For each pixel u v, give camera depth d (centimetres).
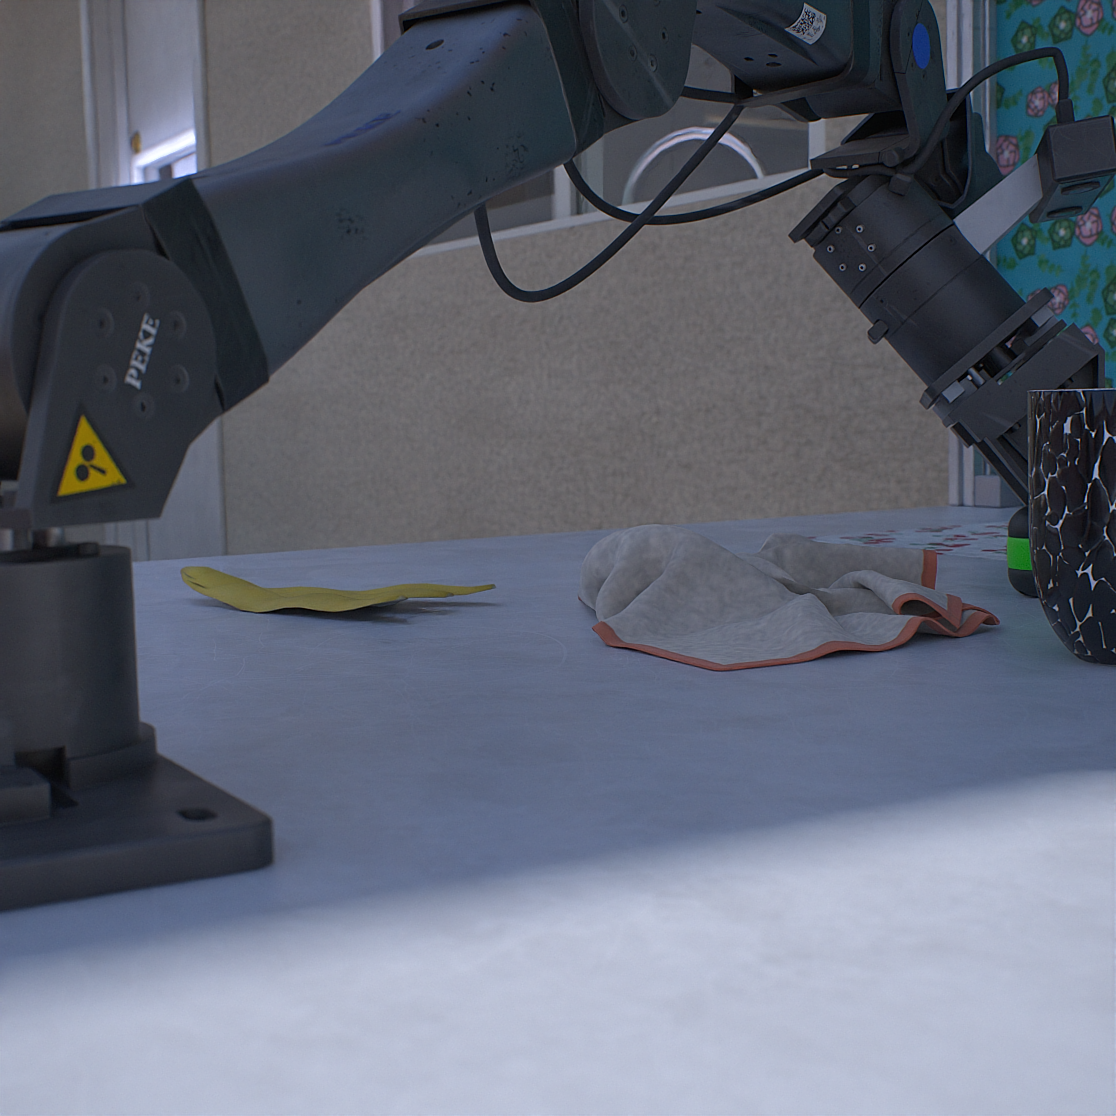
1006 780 44.4
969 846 38.1
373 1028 27.9
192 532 401.4
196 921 33.9
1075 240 139.3
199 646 73.0
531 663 66.1
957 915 33.1
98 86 420.2
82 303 40.7
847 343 181.1
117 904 35.2
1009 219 83.1
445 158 52.5
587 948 31.7
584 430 229.1
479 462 256.2
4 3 495.6
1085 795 42.5
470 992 29.5
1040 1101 24.4
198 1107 24.9
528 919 33.5
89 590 41.9
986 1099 24.5
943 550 107.3
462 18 57.7
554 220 232.4
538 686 60.7
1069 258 140.0
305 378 313.9
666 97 61.8
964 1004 28.3
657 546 75.2
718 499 203.4
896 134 87.8
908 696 56.9
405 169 51.0
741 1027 27.5
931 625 69.3
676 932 32.5
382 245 50.3
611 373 222.2
